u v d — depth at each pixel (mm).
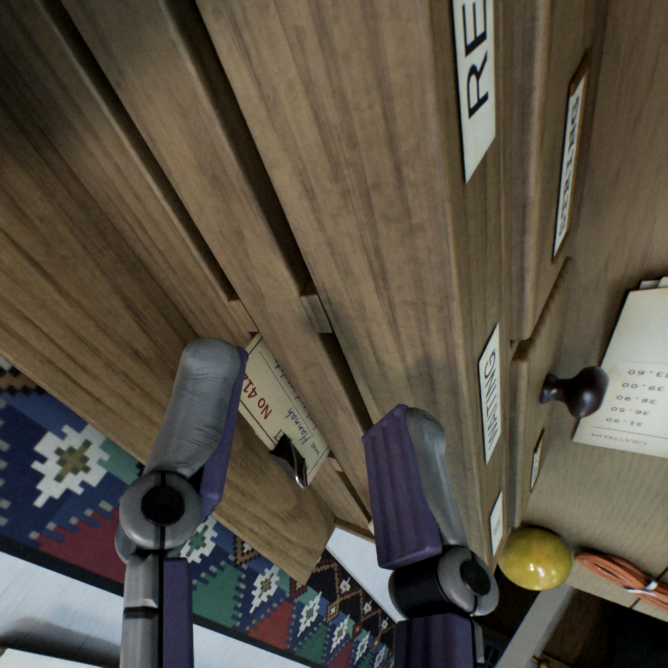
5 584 186
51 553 199
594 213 173
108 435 185
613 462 291
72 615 217
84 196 152
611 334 213
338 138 85
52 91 118
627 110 143
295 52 76
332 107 81
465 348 117
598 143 154
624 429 258
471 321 114
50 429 184
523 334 152
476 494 185
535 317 150
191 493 56
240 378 73
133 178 131
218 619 314
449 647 59
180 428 62
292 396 207
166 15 84
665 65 130
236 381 72
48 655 209
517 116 100
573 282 202
